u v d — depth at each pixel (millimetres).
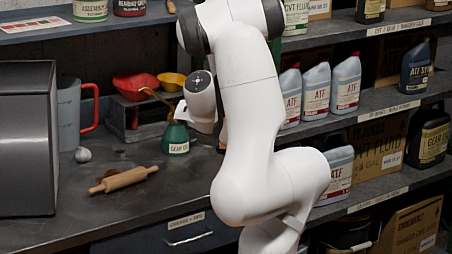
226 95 1191
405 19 2331
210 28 1251
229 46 1183
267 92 1168
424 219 2805
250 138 1156
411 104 2447
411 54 2456
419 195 2807
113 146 2110
